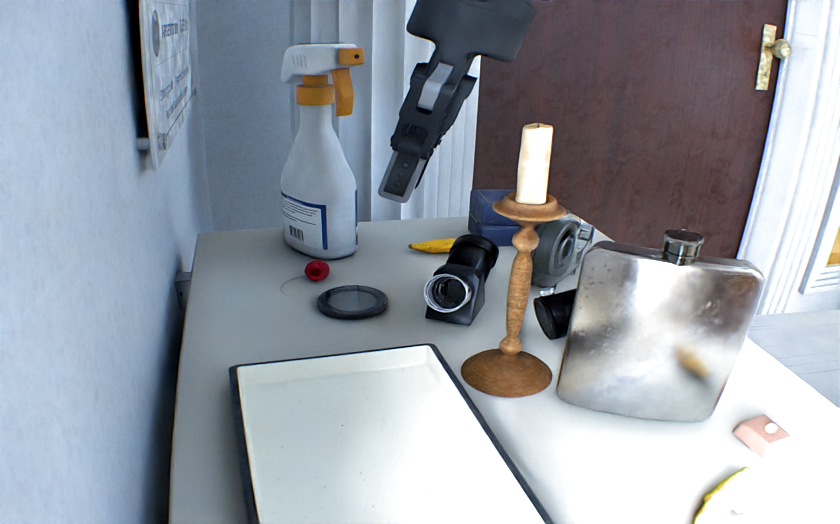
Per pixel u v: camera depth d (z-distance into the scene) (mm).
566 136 1350
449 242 590
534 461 326
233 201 1124
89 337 269
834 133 1356
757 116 1447
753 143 1487
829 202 1490
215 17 947
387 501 288
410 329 461
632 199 1480
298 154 545
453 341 446
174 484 297
